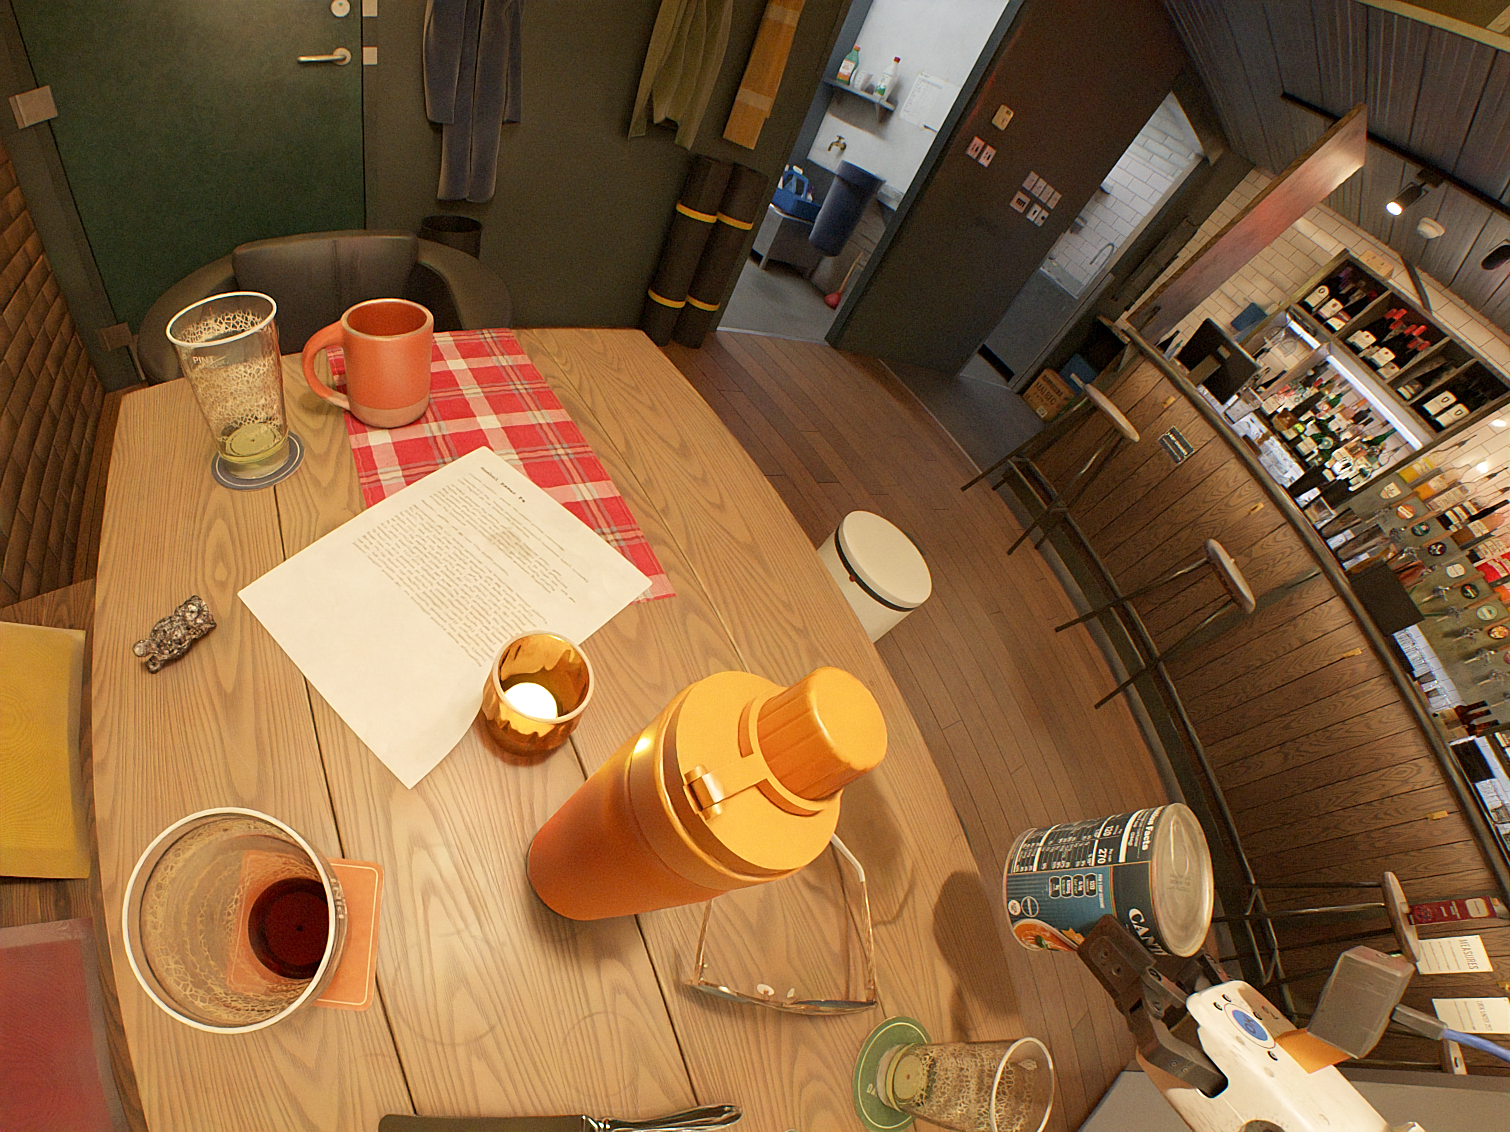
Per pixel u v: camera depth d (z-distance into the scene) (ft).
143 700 1.220
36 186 2.897
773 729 0.475
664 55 2.903
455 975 1.045
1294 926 2.661
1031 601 5.392
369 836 1.145
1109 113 2.604
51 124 2.483
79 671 2.237
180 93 2.726
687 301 5.957
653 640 1.405
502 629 1.370
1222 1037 0.314
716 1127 0.910
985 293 6.150
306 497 1.510
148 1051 0.915
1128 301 5.873
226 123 3.133
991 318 6.715
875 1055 0.998
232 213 3.984
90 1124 1.373
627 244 5.353
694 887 0.586
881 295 6.318
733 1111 0.924
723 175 4.119
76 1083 1.406
